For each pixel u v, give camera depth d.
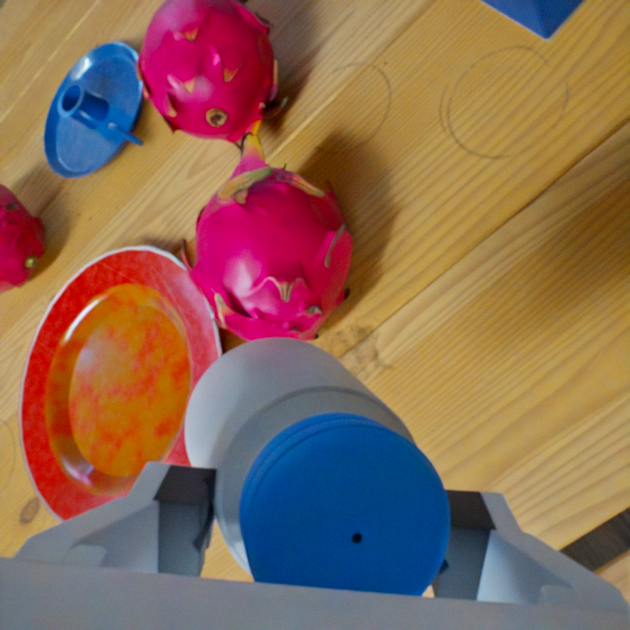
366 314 0.371
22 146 0.605
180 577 0.084
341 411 0.126
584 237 0.315
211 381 0.188
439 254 0.355
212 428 0.152
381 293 0.369
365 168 0.393
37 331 0.499
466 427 0.327
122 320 0.473
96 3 0.593
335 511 0.106
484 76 0.363
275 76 0.403
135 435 0.441
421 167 0.372
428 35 0.389
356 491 0.106
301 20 0.447
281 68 0.447
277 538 0.104
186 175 0.475
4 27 0.677
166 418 0.430
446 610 0.082
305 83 0.433
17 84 0.636
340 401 0.133
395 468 0.108
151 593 0.079
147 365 0.449
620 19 0.328
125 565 0.111
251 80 0.391
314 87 0.428
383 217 0.379
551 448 0.303
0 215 0.490
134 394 0.450
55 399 0.484
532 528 0.300
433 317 0.349
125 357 0.463
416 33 0.394
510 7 0.339
